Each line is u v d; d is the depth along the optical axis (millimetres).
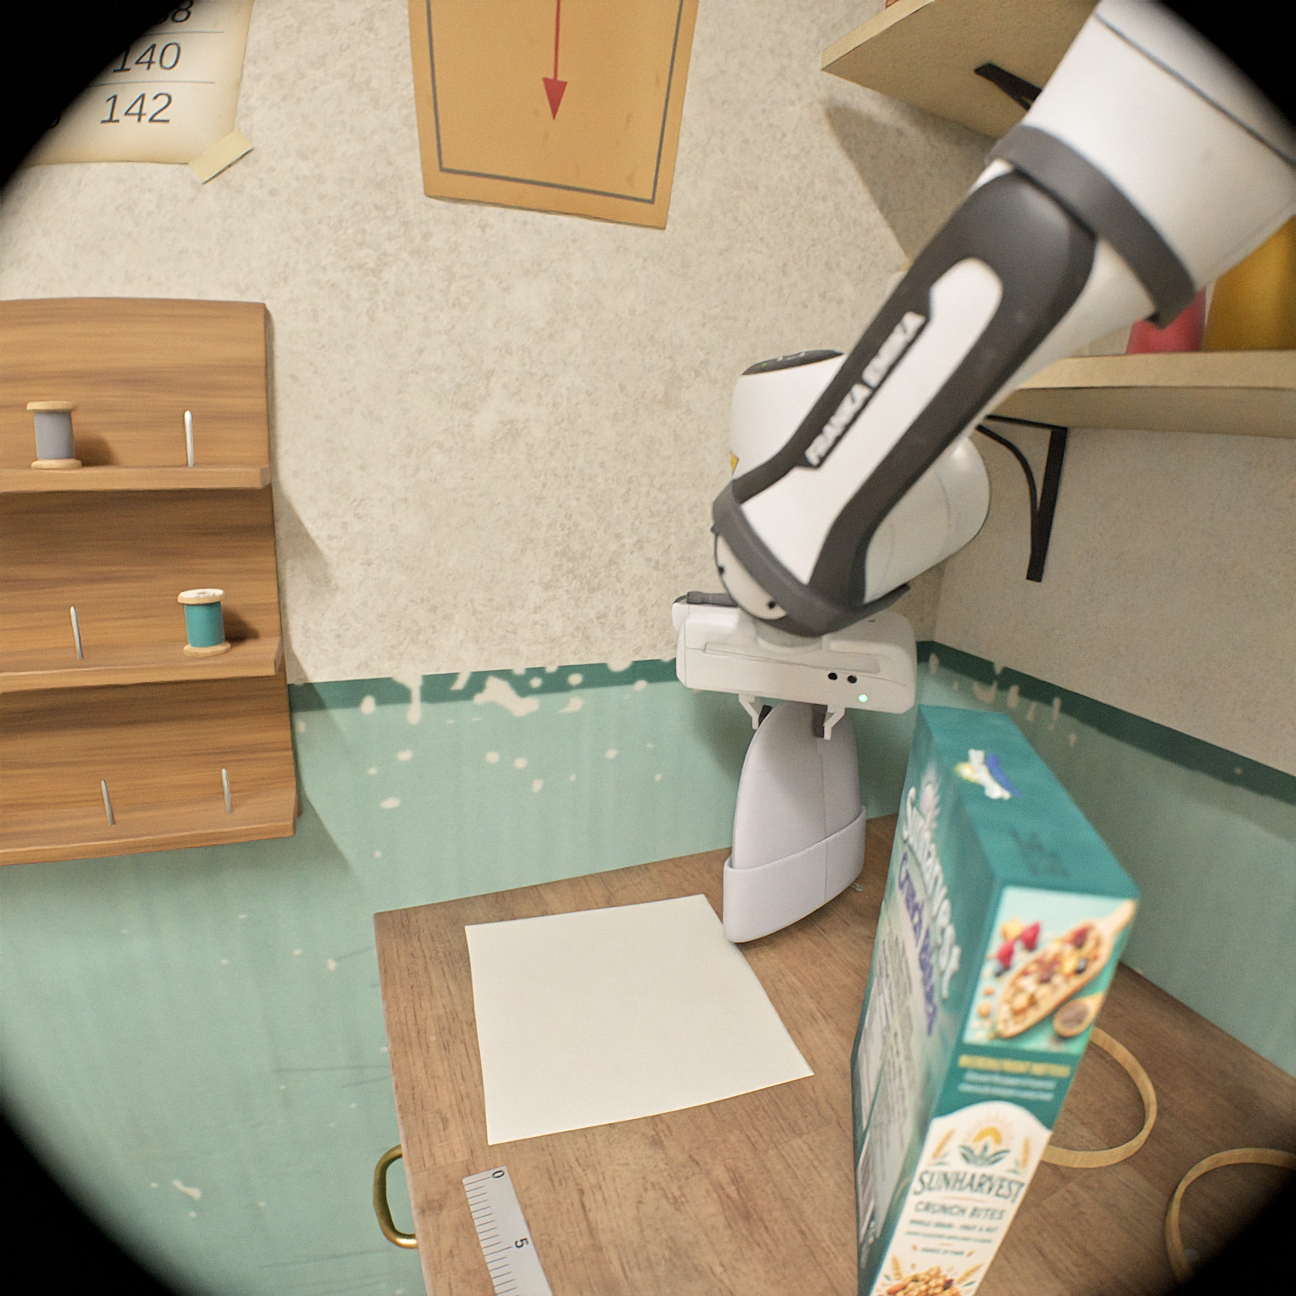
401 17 467
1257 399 337
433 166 509
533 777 694
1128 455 624
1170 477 590
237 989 625
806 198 643
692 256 616
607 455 635
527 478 611
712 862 791
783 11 580
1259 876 533
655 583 691
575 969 610
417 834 660
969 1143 291
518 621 644
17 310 412
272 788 580
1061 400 465
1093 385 390
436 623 614
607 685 699
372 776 627
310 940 643
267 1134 678
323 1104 696
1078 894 252
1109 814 663
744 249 633
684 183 594
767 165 619
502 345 572
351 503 558
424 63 483
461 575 611
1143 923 631
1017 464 739
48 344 428
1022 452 732
